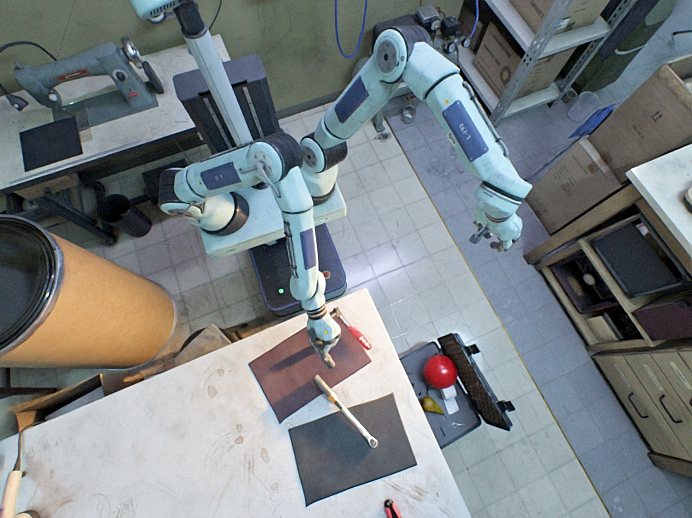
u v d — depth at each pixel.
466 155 0.641
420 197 2.364
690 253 1.233
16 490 1.021
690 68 1.489
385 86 0.740
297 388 1.167
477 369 1.584
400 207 2.337
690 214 1.259
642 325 1.618
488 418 1.709
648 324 1.585
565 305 2.064
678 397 1.560
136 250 2.210
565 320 2.102
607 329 1.900
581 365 2.017
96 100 1.650
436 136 2.531
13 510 0.992
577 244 1.799
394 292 2.144
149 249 2.213
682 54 2.832
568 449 1.872
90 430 1.118
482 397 1.685
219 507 1.054
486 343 2.050
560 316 2.109
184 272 2.167
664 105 1.425
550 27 1.814
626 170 1.673
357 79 0.766
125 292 1.615
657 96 1.438
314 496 1.066
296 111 2.556
